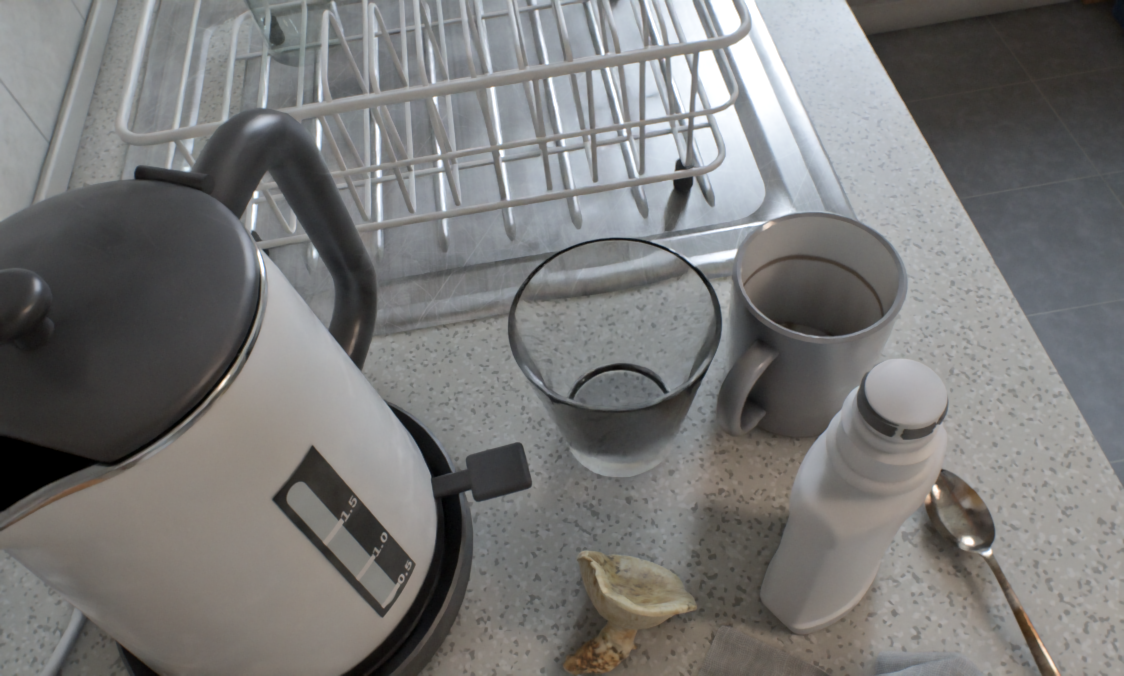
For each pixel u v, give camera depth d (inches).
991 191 67.90
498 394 19.36
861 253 16.71
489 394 19.39
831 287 17.99
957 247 20.49
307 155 14.20
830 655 15.54
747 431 17.07
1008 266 63.64
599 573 14.88
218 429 10.17
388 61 26.91
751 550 16.78
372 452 13.49
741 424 16.84
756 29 25.59
